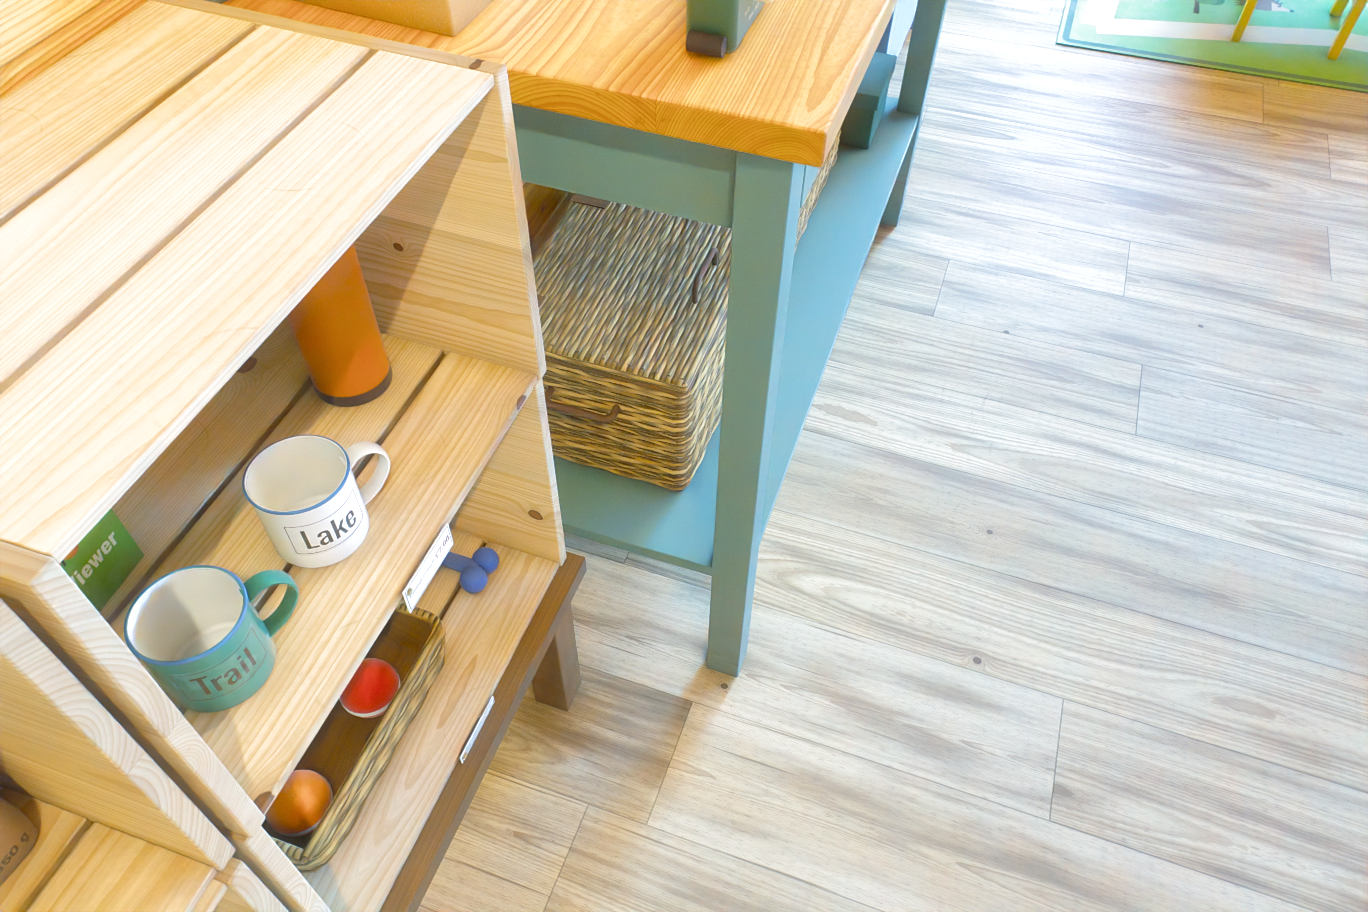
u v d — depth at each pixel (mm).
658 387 1214
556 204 1716
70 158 670
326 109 713
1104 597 1561
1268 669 1486
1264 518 1662
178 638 778
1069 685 1464
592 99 807
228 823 693
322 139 689
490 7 876
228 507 877
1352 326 1960
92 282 592
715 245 1361
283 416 955
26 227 623
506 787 1357
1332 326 1959
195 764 617
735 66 820
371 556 846
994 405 1818
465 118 786
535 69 813
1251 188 2243
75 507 488
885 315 1969
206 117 704
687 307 1280
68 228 624
